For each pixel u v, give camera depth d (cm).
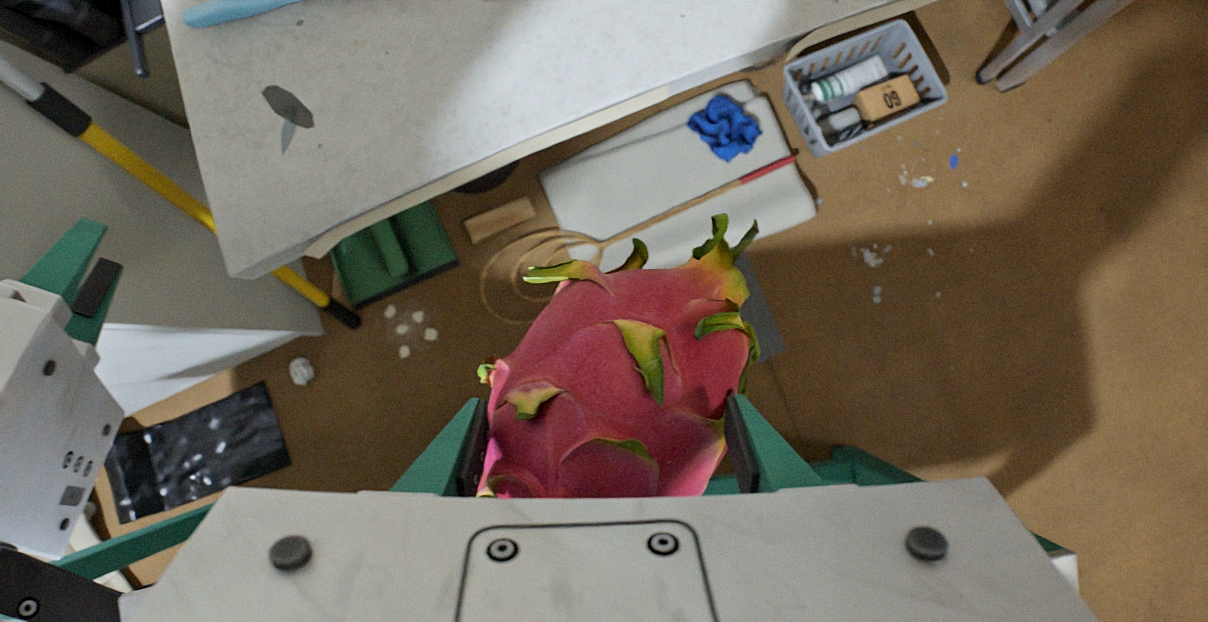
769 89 118.6
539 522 9.1
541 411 15.8
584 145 119.4
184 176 89.8
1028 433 110.4
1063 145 114.8
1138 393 109.7
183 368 98.0
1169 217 112.3
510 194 119.3
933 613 7.3
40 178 61.0
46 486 22.4
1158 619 105.5
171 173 86.6
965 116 116.3
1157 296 111.1
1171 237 111.9
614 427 15.5
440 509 9.3
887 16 39.4
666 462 15.8
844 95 115.5
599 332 16.7
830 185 116.5
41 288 22.6
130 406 107.3
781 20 37.4
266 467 116.8
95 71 75.2
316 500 9.4
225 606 7.3
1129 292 111.5
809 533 8.8
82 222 25.2
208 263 88.7
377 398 117.3
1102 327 111.3
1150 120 114.2
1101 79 115.5
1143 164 113.5
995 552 8.1
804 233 116.0
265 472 116.9
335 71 38.6
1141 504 107.8
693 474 16.4
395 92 38.2
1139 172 113.4
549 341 17.3
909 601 7.5
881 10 38.0
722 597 7.8
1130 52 115.6
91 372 24.3
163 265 77.9
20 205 57.2
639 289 18.3
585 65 37.7
